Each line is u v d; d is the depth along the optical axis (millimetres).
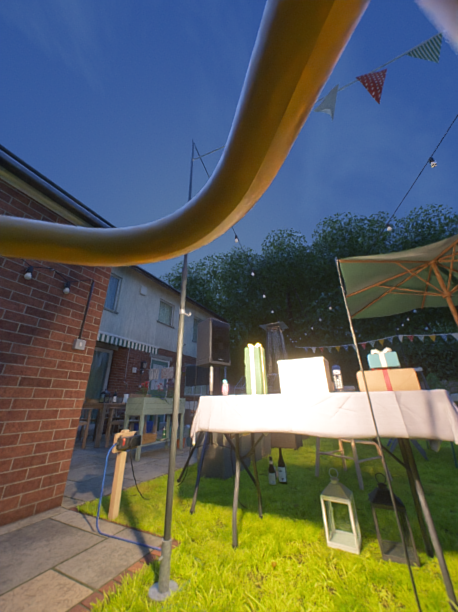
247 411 1309
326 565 1102
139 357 7765
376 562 1095
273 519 1490
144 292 8437
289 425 1178
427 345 12327
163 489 2041
